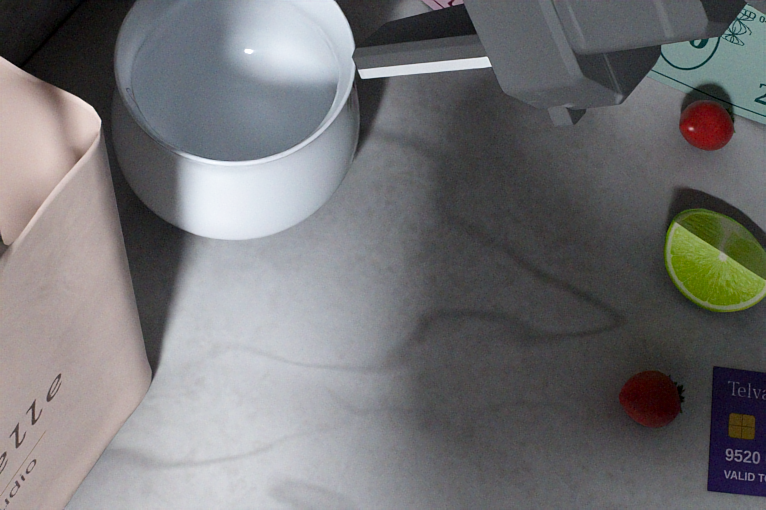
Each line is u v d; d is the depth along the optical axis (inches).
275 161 20.19
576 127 24.34
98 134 13.94
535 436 22.13
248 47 23.47
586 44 13.28
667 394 21.61
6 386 15.53
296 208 21.43
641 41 12.92
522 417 22.23
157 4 21.04
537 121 24.31
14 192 17.94
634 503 21.82
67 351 16.97
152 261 22.72
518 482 21.81
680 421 22.42
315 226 23.20
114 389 20.00
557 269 23.27
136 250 22.77
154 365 22.05
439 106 24.26
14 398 15.97
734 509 21.90
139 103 22.87
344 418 21.99
